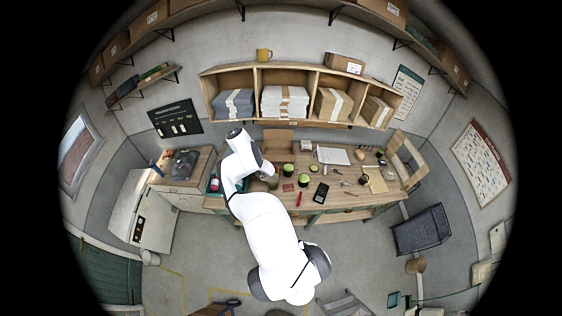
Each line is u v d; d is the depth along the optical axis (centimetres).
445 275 56.8
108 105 39.6
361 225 174.1
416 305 70.9
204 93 66.8
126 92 44.8
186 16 26.1
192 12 24.6
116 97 41.2
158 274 96.3
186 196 119.8
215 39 54.2
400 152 158.7
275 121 102.8
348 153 134.7
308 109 87.8
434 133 115.4
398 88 83.3
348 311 76.8
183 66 63.5
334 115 87.1
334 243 158.5
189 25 37.6
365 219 171.9
